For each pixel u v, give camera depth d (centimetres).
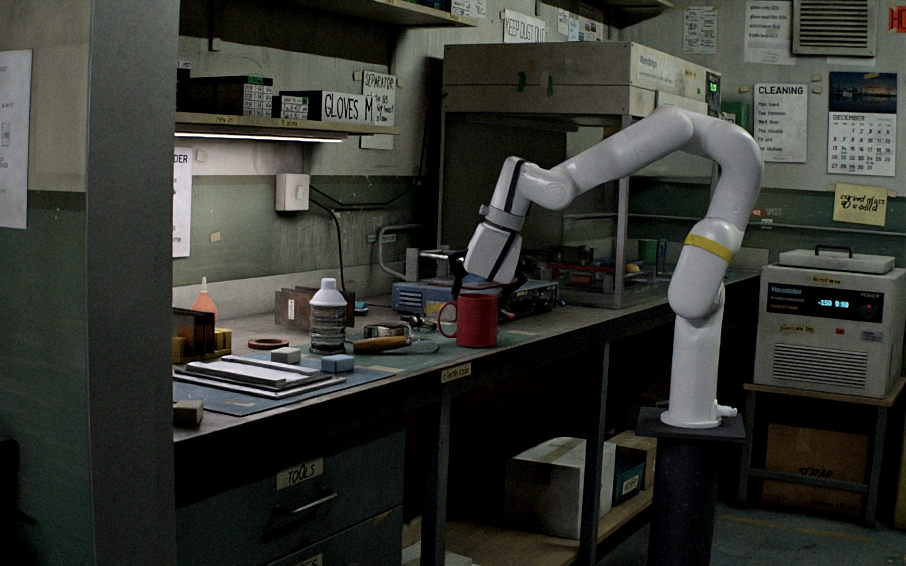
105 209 116.3
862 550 318.0
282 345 204.1
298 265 260.9
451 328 237.3
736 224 206.0
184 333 186.5
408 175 299.8
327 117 236.2
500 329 238.3
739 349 410.8
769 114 396.3
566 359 405.6
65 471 120.5
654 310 288.7
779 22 391.0
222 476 154.2
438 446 200.1
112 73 115.0
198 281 230.9
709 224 200.8
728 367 413.7
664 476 214.1
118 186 117.7
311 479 173.2
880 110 374.1
